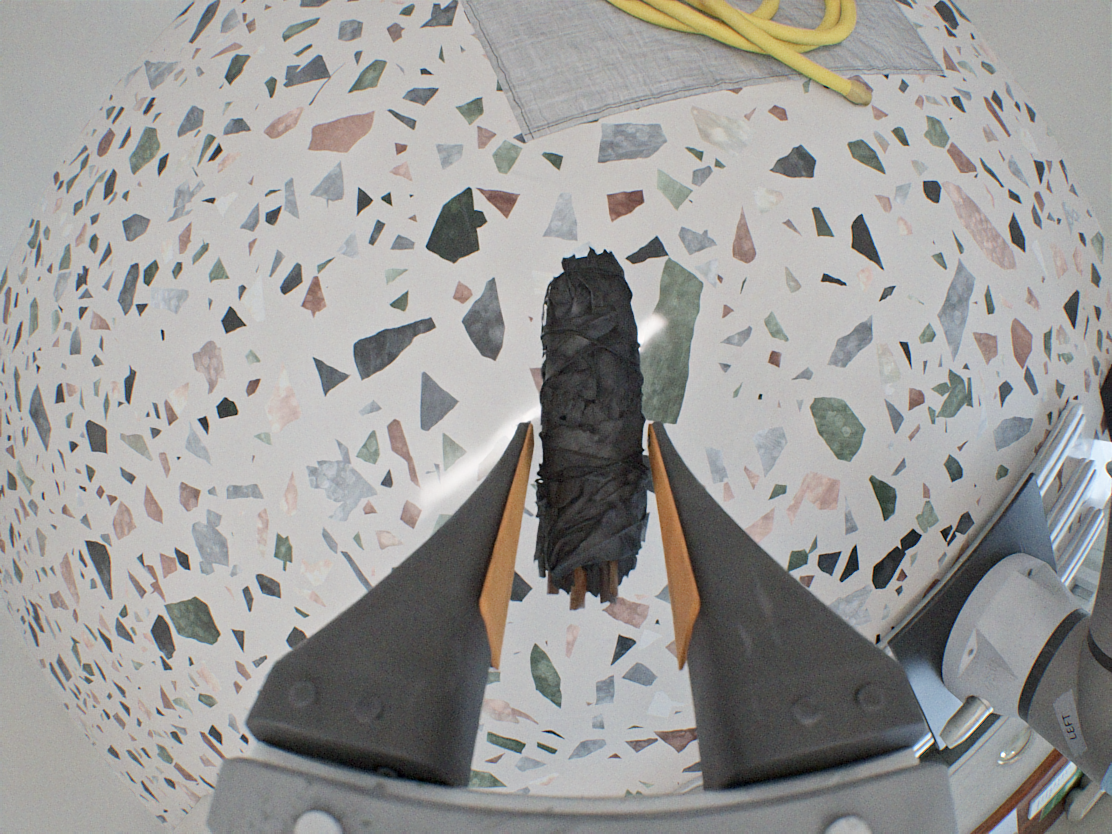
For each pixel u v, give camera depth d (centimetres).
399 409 28.2
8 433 29.7
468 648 7.3
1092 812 27.4
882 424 27.5
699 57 25.6
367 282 27.6
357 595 29.3
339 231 27.3
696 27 23.6
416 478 28.5
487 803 5.2
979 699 22.0
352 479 28.6
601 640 29.2
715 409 27.7
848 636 6.4
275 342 28.0
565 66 25.9
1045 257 25.7
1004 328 26.5
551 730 29.9
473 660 7.4
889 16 24.1
